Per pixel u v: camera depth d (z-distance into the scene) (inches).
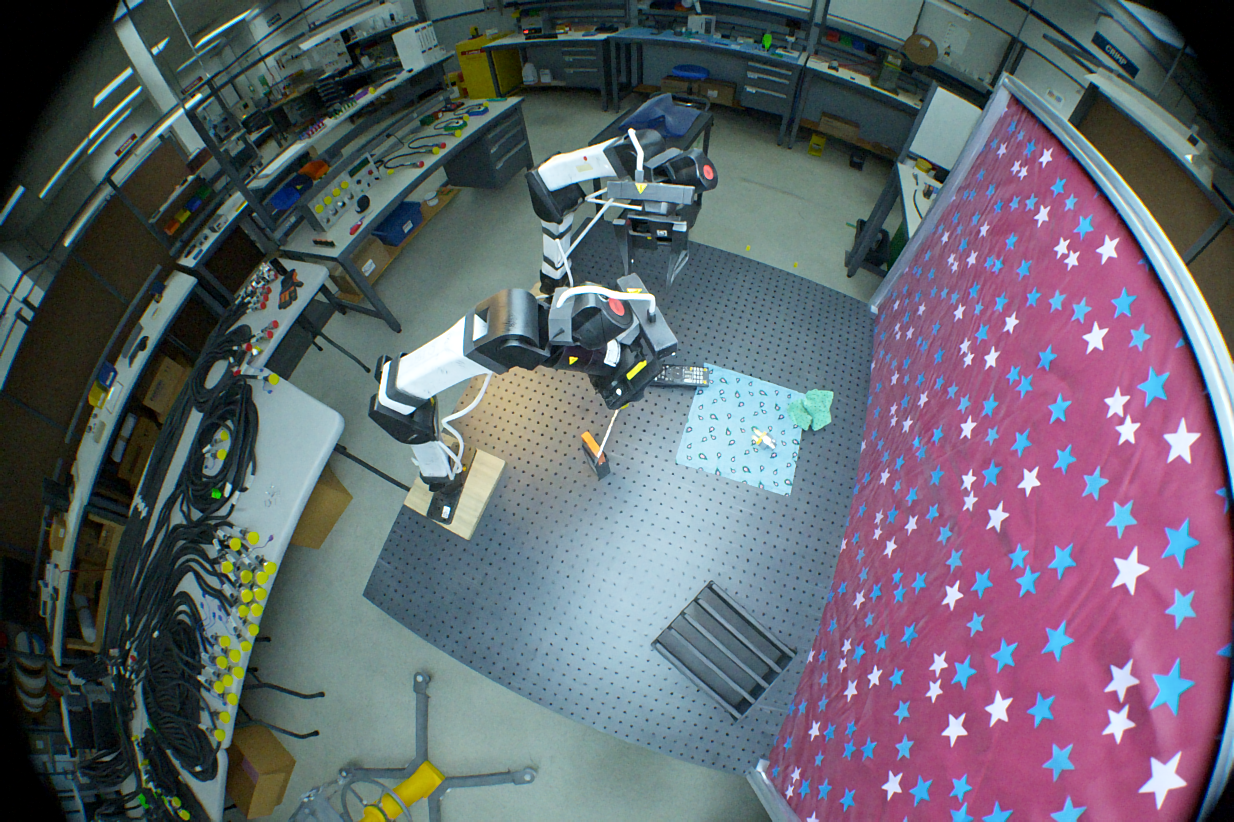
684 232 20.61
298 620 60.02
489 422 37.56
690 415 37.38
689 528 33.52
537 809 48.82
